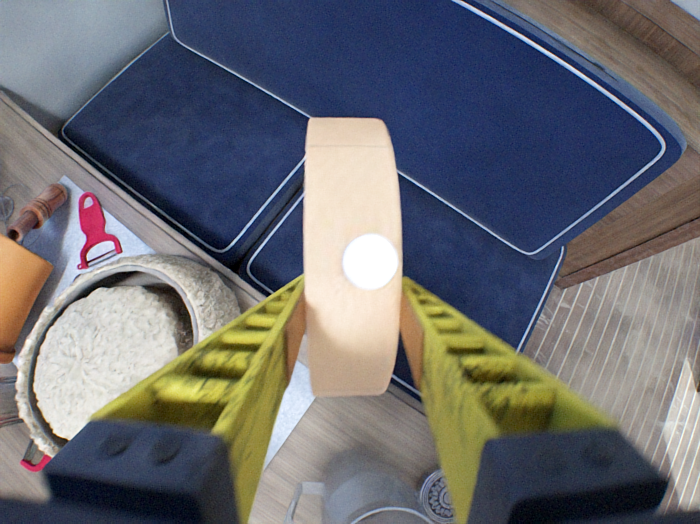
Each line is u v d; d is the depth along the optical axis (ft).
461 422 0.207
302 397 1.540
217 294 1.371
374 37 2.010
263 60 2.636
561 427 0.206
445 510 1.379
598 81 1.535
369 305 0.444
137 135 2.742
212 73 2.967
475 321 2.542
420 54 1.945
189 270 1.338
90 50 2.629
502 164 2.197
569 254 3.755
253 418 0.219
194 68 2.974
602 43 1.684
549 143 1.913
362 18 1.956
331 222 0.436
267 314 0.390
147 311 1.171
